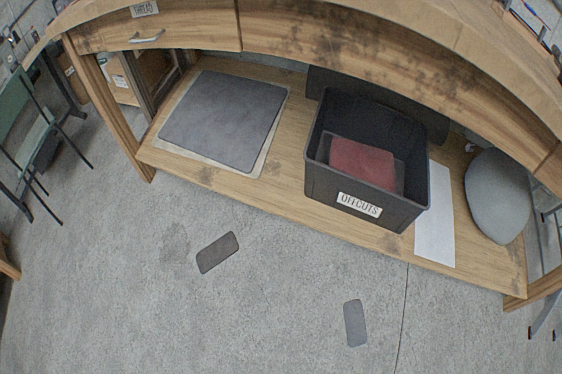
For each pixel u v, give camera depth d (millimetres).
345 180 689
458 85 277
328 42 332
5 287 778
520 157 279
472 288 854
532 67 172
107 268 937
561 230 901
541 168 251
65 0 693
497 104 252
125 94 1249
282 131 1007
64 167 1250
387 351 787
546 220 962
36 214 1071
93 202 1106
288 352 810
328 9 291
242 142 953
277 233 1022
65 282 881
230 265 962
